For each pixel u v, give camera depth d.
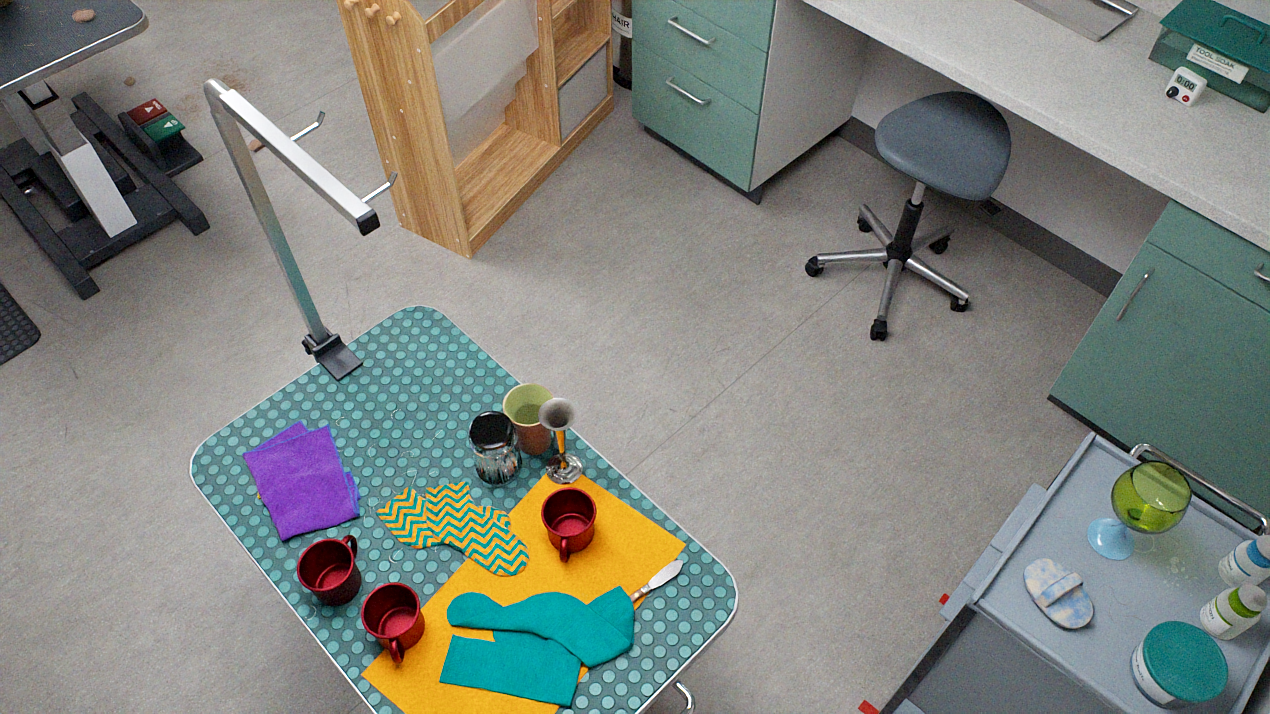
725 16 2.632
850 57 2.986
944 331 2.824
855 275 2.959
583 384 2.707
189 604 2.307
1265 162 1.955
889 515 2.455
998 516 2.452
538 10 2.795
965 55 2.172
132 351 2.780
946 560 2.378
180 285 2.937
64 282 2.946
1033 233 2.970
